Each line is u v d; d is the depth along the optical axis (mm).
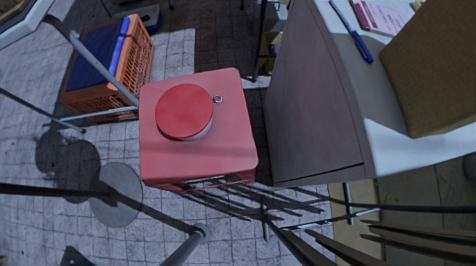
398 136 189
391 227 432
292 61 424
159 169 421
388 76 214
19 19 171
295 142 471
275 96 636
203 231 748
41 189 402
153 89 484
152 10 1110
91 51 733
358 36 224
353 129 223
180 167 423
